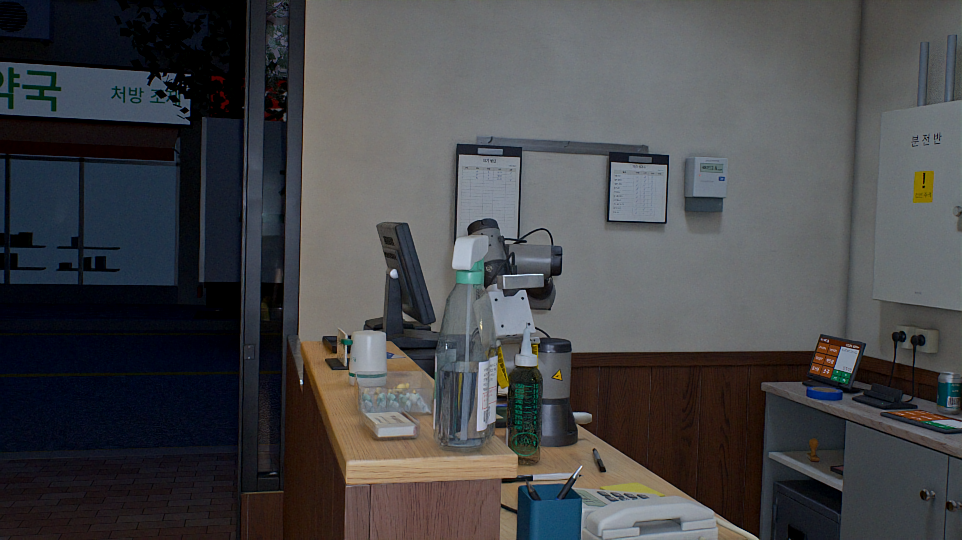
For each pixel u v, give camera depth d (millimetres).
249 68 2813
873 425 2632
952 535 2331
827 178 3333
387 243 2484
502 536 1263
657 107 3146
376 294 2932
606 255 3127
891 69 3166
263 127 2833
